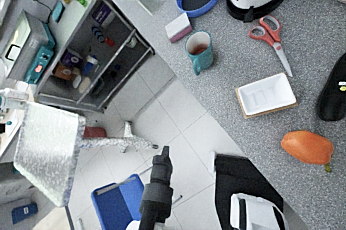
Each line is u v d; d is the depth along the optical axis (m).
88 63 1.534
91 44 1.546
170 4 0.555
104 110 1.968
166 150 0.446
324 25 0.339
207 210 1.225
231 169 1.001
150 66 1.666
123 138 1.365
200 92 0.465
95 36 1.526
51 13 1.214
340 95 0.296
